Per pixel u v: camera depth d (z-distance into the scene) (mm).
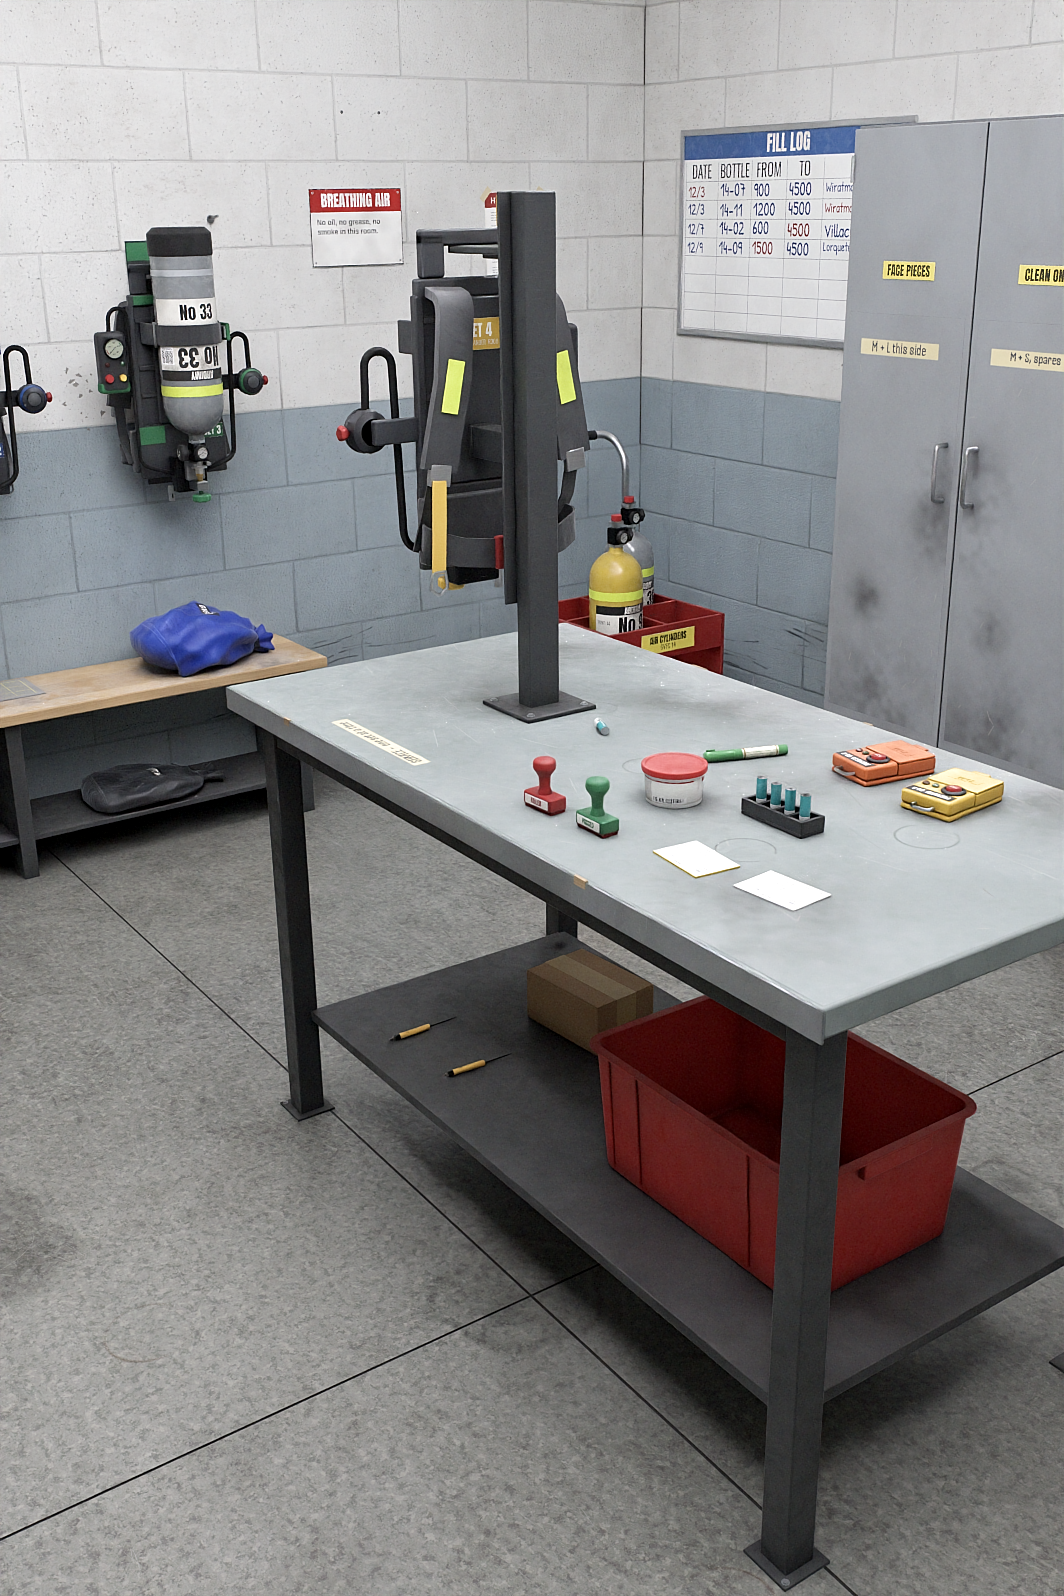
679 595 5349
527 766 2408
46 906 4030
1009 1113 3062
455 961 3707
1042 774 3693
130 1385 2390
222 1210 2802
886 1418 2304
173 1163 2942
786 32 4431
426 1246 2698
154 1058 3305
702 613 4811
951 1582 2030
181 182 4222
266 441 4572
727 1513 2142
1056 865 2026
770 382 4776
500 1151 2573
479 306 2589
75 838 4461
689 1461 2231
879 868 2025
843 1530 2112
